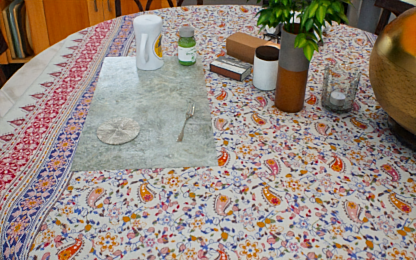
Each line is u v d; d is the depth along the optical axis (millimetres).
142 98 1032
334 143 885
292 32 942
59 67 1174
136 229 675
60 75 1133
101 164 812
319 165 822
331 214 710
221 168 809
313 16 822
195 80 1117
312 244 655
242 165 818
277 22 870
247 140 890
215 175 791
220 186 765
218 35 1400
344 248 648
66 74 1139
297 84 950
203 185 767
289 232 675
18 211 681
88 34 1387
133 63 1201
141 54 1106
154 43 1138
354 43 1356
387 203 734
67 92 1054
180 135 894
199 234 668
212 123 943
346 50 1308
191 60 1182
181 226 682
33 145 862
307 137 902
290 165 820
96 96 1037
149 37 1122
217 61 1170
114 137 883
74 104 1005
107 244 644
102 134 892
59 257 606
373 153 857
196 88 1080
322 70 1184
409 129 820
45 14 2550
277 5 911
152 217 698
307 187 767
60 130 911
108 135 888
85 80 1111
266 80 1059
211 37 1384
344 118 970
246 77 1140
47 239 631
